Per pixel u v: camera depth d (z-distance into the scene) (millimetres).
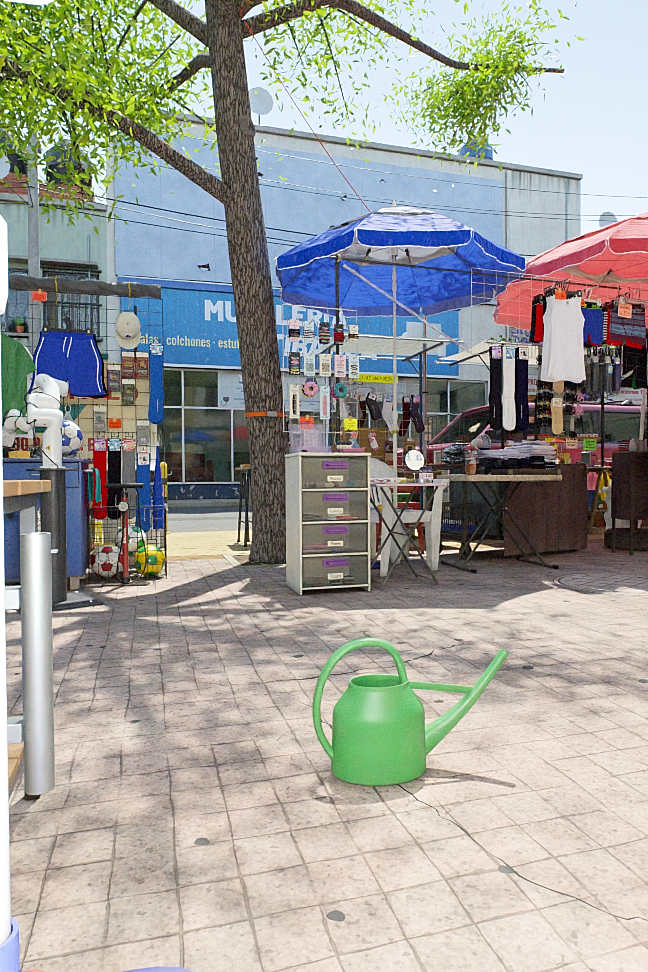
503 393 4350
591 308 4508
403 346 6686
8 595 908
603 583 3782
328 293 5588
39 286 4388
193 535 7095
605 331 4617
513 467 4324
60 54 3571
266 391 4769
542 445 5197
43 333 4268
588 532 6981
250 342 4749
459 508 4950
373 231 4029
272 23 4770
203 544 6135
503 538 4901
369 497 3566
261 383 4760
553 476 4367
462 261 5223
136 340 4582
